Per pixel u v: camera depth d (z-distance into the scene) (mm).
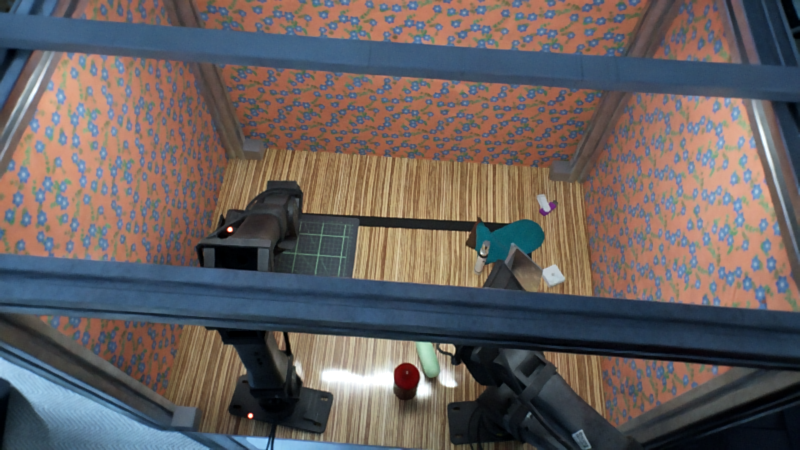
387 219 1289
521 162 1357
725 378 637
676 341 465
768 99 589
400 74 592
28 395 1943
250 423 1071
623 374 1027
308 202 1307
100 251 831
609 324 480
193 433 1078
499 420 965
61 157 726
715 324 480
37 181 684
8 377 1970
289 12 1016
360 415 1082
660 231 917
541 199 1311
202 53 587
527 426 915
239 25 1051
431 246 1259
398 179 1343
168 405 1017
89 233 799
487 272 1231
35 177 680
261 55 586
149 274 483
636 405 962
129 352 941
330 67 591
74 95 744
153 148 972
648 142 990
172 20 1001
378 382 1112
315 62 586
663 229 906
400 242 1262
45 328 656
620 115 1132
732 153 727
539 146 1299
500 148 1315
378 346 1147
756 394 581
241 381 1097
